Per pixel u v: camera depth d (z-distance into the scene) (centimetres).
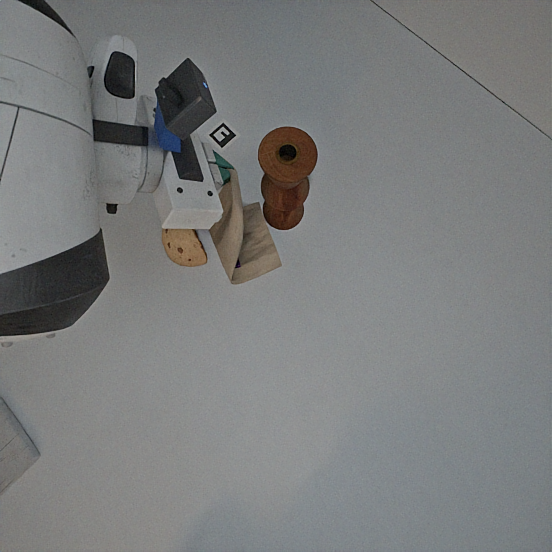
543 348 48.4
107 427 46.0
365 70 60.3
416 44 61.7
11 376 47.7
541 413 46.3
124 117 25.5
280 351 48.4
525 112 57.0
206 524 43.2
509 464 44.8
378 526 43.1
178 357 48.2
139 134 26.0
